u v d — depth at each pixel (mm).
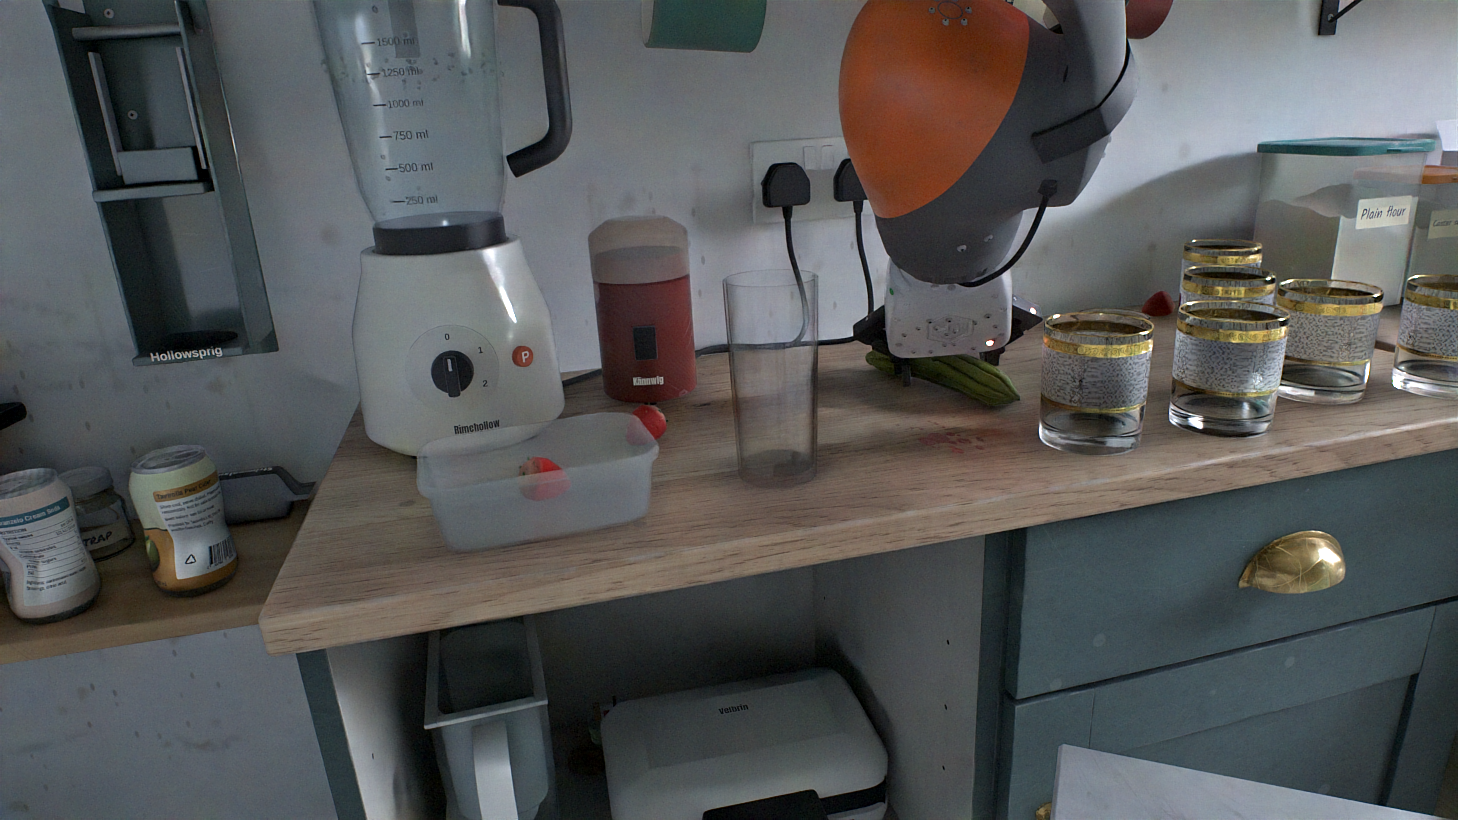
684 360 825
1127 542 658
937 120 498
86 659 923
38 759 941
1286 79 1069
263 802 1022
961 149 506
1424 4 1086
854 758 839
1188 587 688
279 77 809
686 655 1077
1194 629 703
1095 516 643
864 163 547
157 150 745
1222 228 1109
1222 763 773
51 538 683
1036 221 549
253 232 838
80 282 818
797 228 974
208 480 720
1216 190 1091
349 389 908
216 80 780
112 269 821
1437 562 754
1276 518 689
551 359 755
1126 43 504
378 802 632
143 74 776
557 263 922
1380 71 1099
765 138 936
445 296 681
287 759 1013
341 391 906
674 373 819
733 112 920
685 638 1069
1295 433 677
